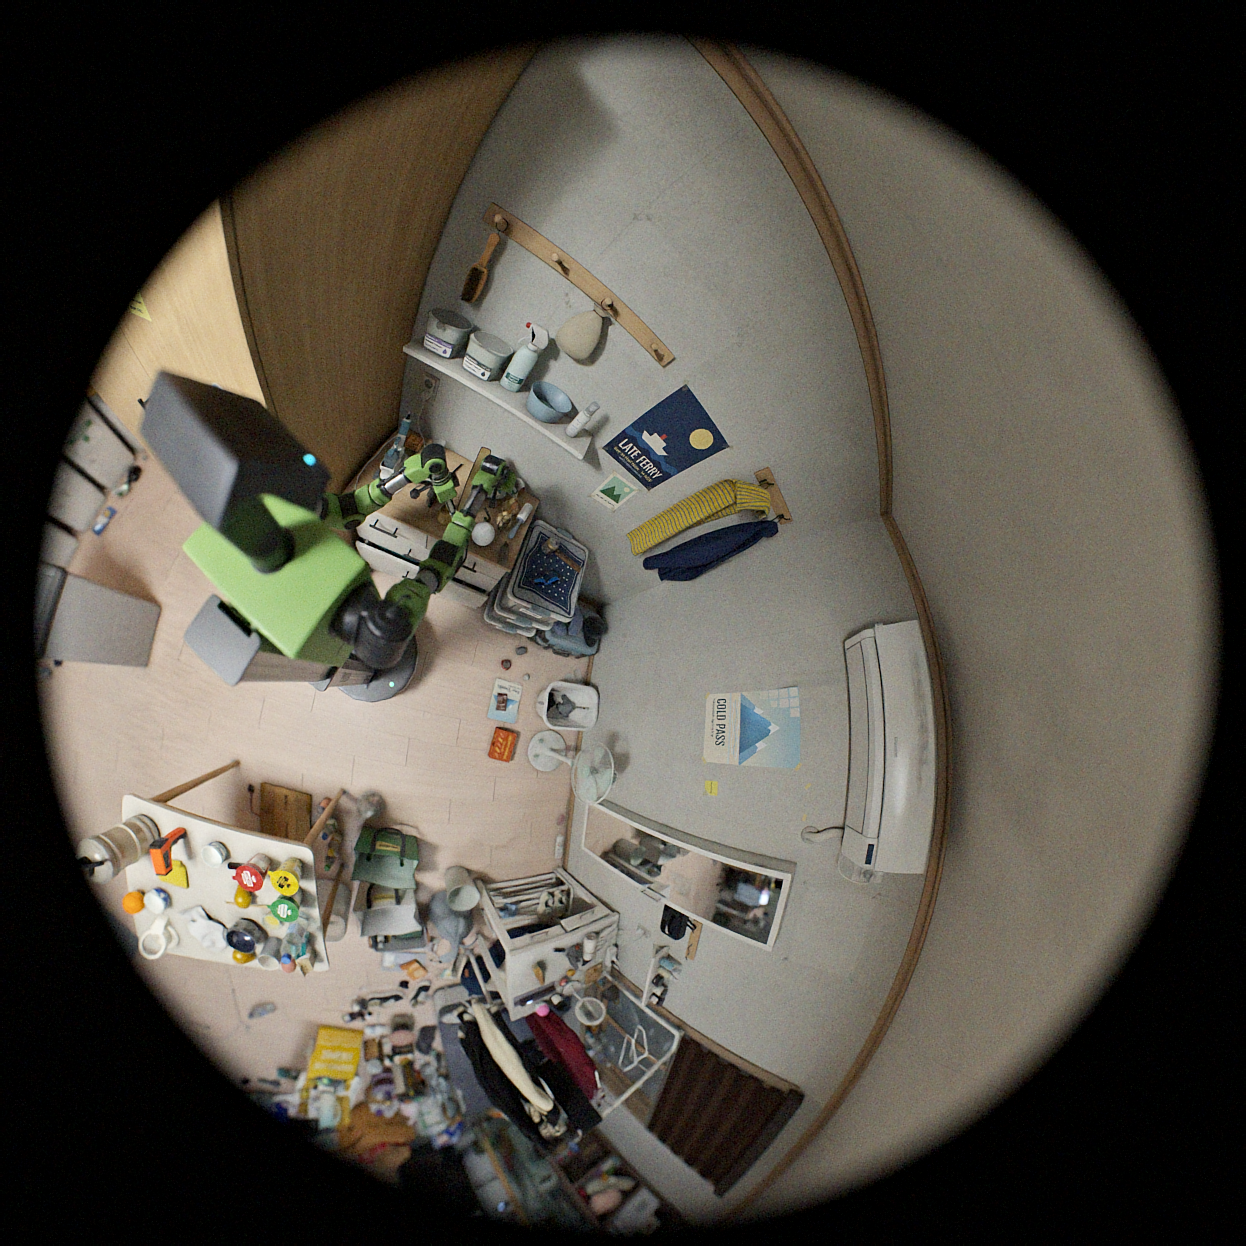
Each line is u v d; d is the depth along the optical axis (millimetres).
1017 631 167
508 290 300
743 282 262
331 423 298
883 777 508
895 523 741
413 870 747
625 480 1026
